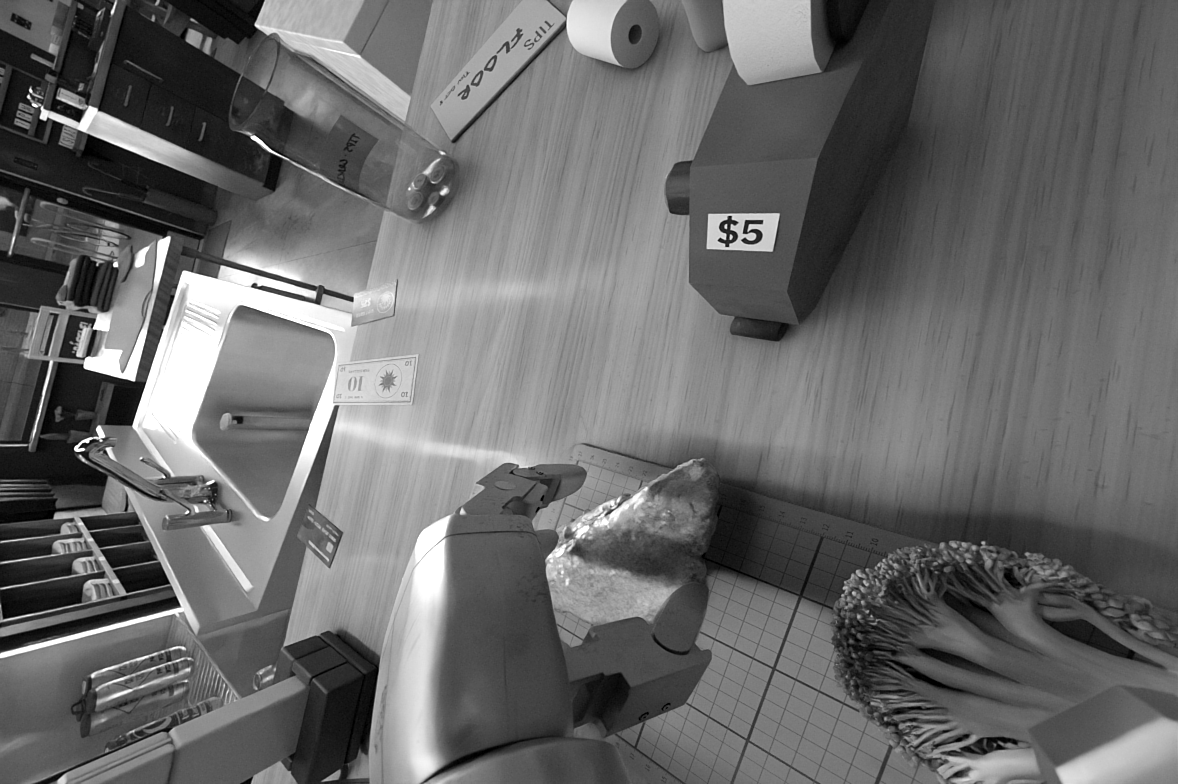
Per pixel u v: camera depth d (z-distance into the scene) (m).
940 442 0.178
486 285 0.352
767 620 0.200
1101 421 0.154
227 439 0.889
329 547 0.423
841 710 0.180
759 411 0.219
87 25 2.575
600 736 0.236
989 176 0.182
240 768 0.298
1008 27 0.186
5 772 0.918
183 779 0.271
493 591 0.105
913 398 0.185
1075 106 0.170
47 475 3.639
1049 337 0.164
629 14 0.264
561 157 0.326
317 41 0.712
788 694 0.191
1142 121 0.159
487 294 0.350
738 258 0.155
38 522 2.062
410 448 0.376
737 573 0.210
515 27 0.376
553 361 0.300
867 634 0.146
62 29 2.568
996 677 0.137
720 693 0.206
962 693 0.133
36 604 1.530
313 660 0.348
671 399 0.247
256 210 3.524
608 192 0.295
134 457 0.923
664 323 0.257
